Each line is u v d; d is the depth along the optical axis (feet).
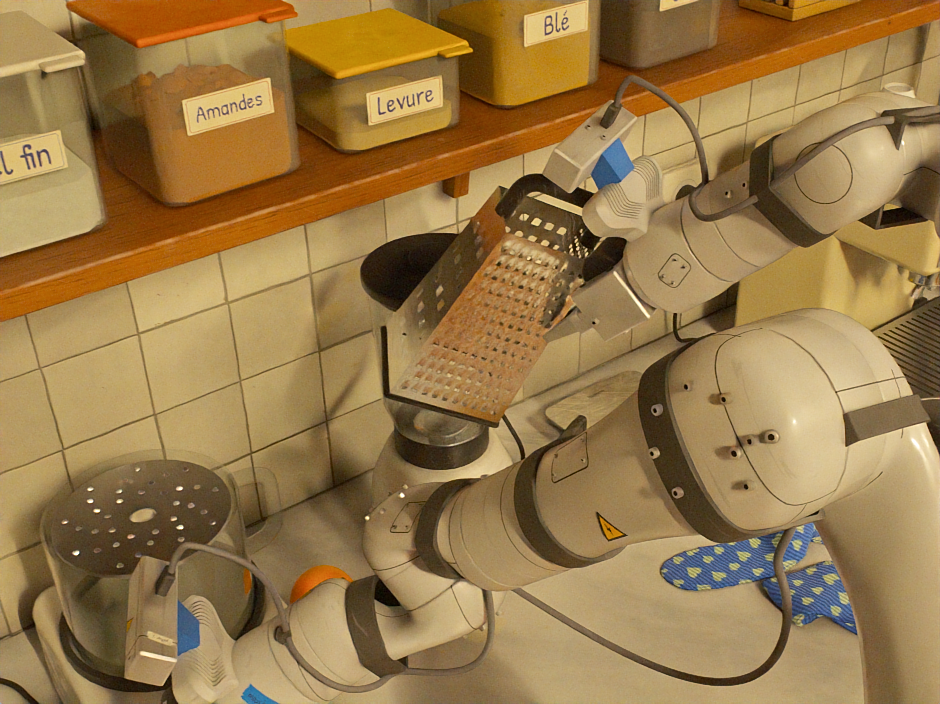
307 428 4.439
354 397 4.518
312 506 4.561
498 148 3.305
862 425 1.602
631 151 4.871
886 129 2.217
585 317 2.838
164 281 3.781
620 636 3.948
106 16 2.821
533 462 2.063
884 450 1.688
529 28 3.362
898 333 5.132
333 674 2.503
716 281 2.594
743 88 5.136
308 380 4.338
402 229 4.297
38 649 3.958
